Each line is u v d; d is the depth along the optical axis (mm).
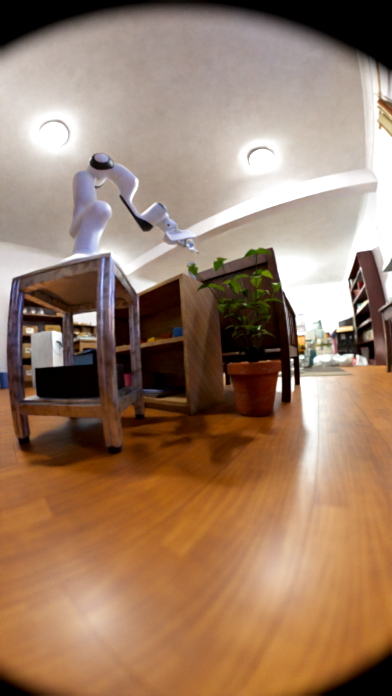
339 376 1615
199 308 927
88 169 585
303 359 3859
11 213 1802
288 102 631
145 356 1510
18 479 294
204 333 949
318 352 3714
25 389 2231
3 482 268
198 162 1625
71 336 856
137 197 2201
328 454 340
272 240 3308
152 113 934
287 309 1208
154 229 3036
